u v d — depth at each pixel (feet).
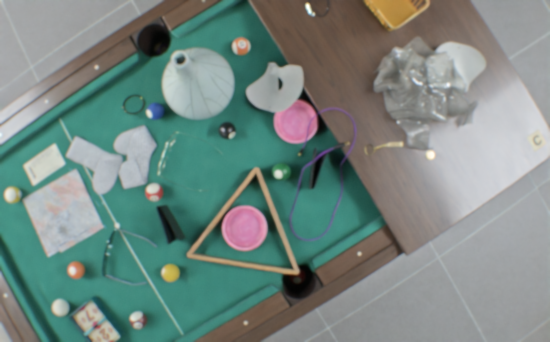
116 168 4.520
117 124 4.574
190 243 4.519
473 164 4.334
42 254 4.507
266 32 4.623
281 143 4.569
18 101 4.452
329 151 4.566
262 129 4.575
